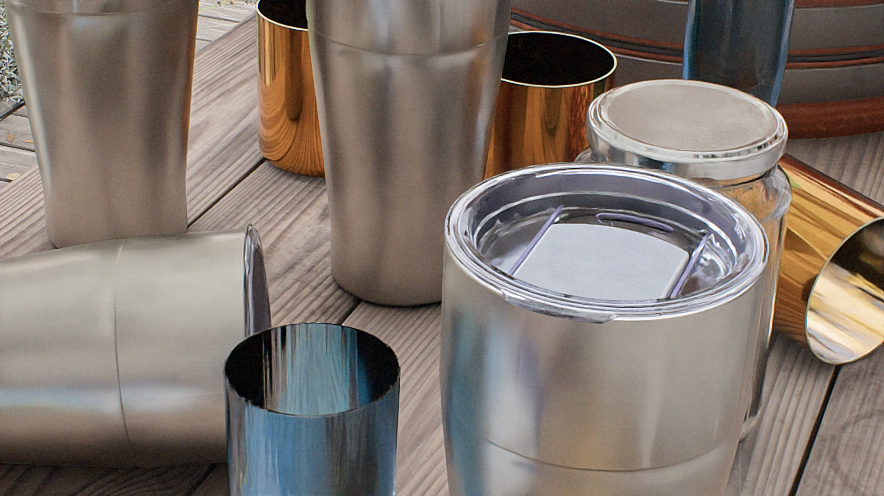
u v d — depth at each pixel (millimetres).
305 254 929
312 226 958
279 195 990
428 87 810
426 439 780
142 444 710
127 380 695
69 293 704
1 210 962
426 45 798
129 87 858
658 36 1065
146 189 896
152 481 745
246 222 959
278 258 924
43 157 893
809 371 841
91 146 873
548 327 495
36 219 954
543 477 520
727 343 508
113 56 845
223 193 992
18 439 710
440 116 821
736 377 521
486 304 506
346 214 864
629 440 509
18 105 3310
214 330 695
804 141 1080
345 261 881
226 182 1003
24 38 853
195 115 1084
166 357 694
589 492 519
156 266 710
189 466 755
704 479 532
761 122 719
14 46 869
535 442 514
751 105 734
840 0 1054
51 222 915
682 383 504
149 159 887
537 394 506
